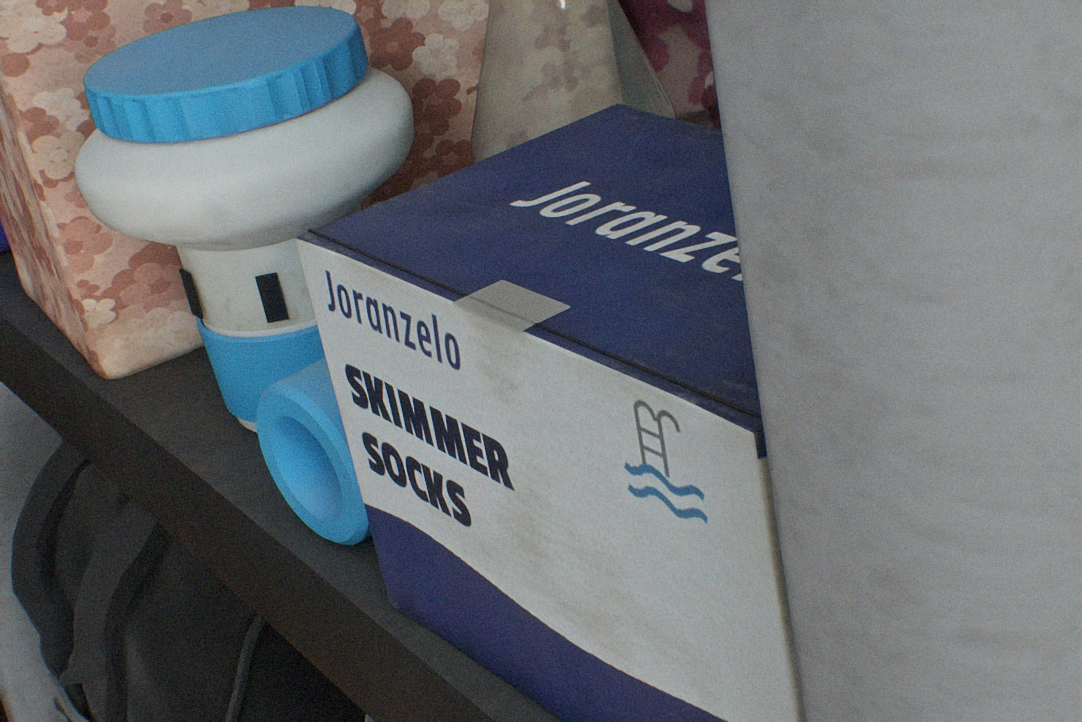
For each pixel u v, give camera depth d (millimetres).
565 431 329
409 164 610
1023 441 225
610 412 313
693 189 375
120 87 477
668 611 324
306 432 473
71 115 551
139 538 867
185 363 588
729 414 286
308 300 503
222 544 521
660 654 333
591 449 324
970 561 236
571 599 353
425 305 355
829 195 224
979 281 217
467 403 356
